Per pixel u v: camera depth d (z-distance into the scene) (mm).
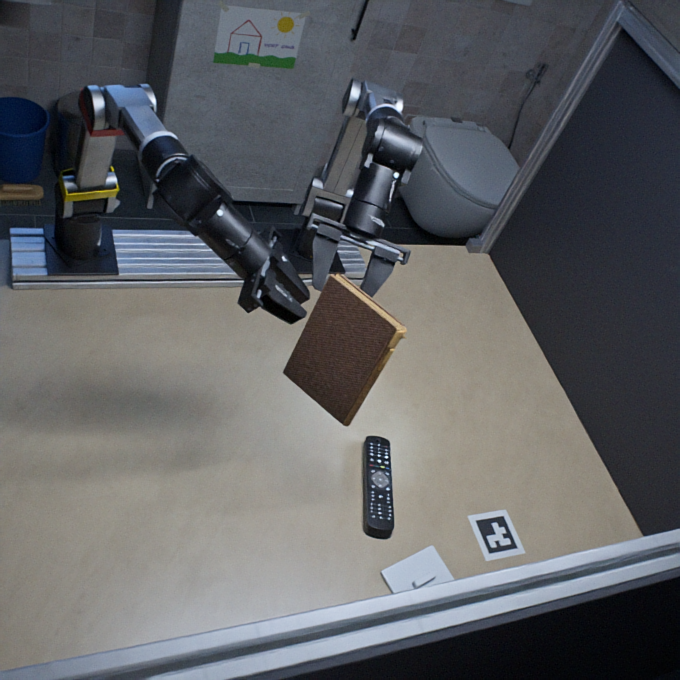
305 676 426
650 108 1380
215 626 1076
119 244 1437
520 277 1756
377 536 1249
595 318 1539
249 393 1362
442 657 505
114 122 1010
